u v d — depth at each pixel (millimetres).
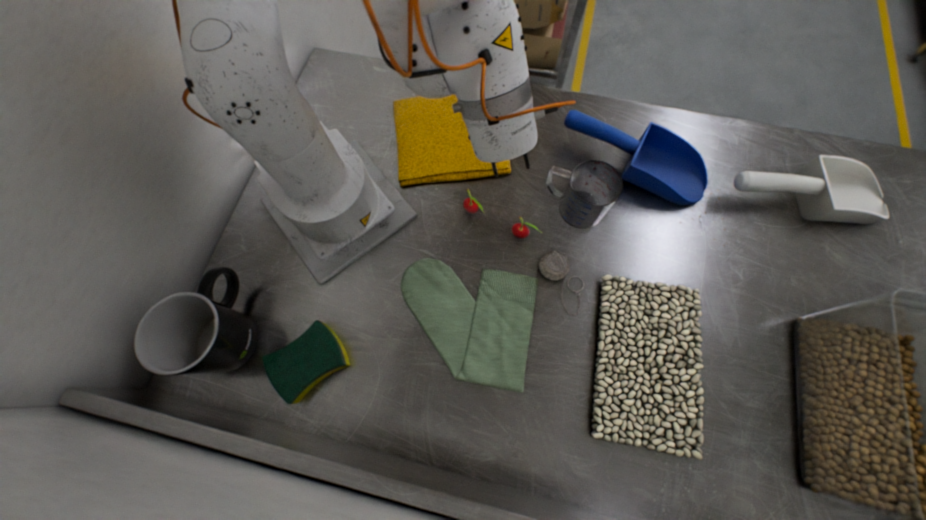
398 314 508
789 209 547
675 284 514
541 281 519
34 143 326
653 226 543
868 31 1837
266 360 464
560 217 551
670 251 530
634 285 501
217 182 531
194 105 469
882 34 1829
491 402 468
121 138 394
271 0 344
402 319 505
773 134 591
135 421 376
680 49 1824
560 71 1448
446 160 572
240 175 572
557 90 629
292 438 409
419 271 525
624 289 497
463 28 321
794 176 506
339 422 464
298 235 539
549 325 499
